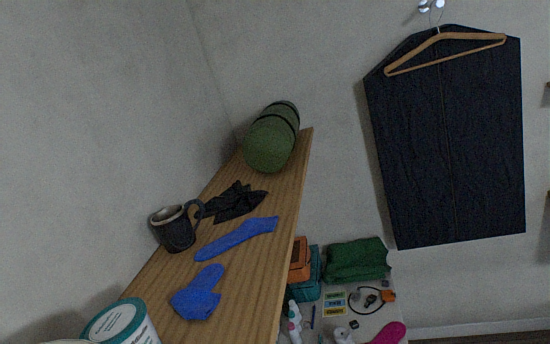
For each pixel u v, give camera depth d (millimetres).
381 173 1645
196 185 1240
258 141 1106
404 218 1645
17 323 559
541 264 1755
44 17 745
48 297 619
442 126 1435
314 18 1451
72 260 683
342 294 1609
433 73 1356
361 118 1595
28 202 621
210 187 1273
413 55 1272
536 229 1681
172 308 676
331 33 1464
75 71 798
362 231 1849
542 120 1471
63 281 654
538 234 1690
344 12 1423
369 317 1443
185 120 1265
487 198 1530
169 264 840
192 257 836
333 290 1655
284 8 1454
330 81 1548
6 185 590
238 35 1531
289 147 1120
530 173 1572
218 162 1470
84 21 862
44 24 741
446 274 1874
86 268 710
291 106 1464
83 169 759
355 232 1858
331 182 1757
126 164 900
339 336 1323
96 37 893
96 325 518
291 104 1519
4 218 575
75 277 681
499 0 1318
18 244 588
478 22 1360
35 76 691
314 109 1614
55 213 669
